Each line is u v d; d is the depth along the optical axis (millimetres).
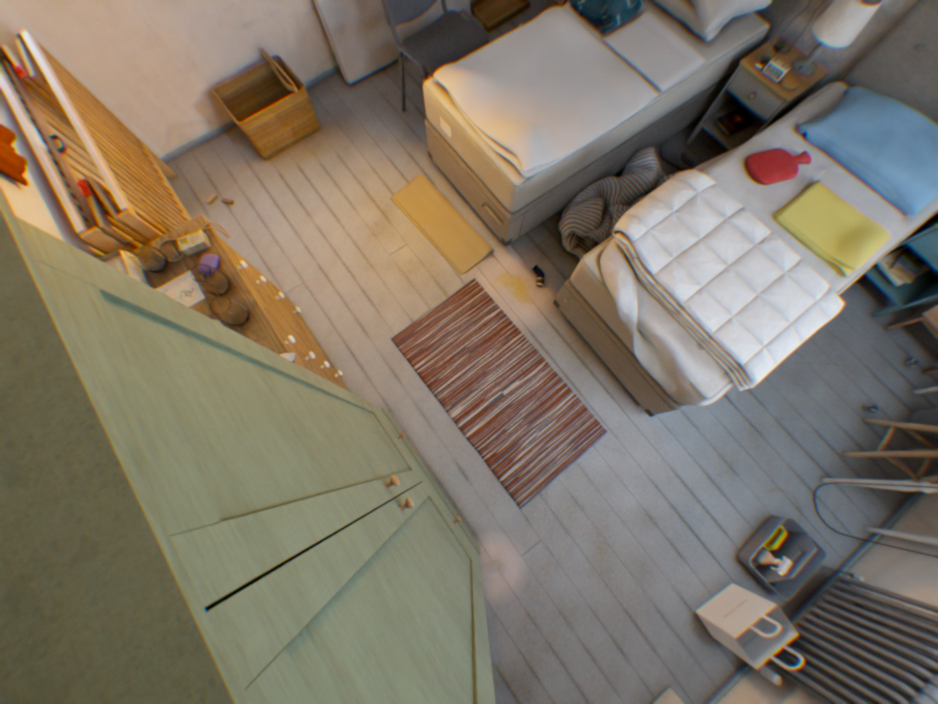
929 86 1837
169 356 510
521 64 2056
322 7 2363
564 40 2097
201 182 2565
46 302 316
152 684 245
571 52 2085
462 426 2140
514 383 2207
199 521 359
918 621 1421
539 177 1921
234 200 2530
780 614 1680
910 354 2271
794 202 1820
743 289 1613
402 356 2252
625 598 1924
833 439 2137
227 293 1433
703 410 2177
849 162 1851
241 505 446
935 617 1397
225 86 2403
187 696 243
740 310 1587
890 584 1728
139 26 2007
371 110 2733
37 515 271
